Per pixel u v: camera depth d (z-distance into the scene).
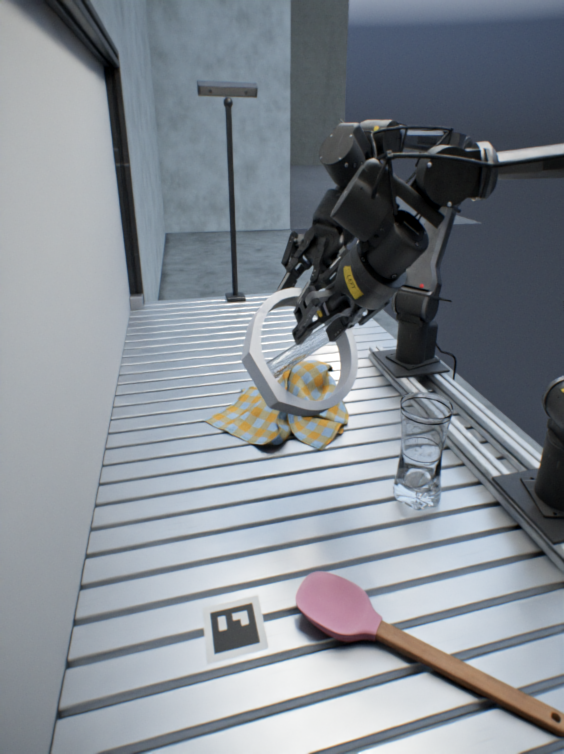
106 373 0.910
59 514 0.515
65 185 0.680
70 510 0.563
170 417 0.920
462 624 0.538
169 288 4.458
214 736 0.436
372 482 0.768
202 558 0.617
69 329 0.633
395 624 0.539
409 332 1.022
